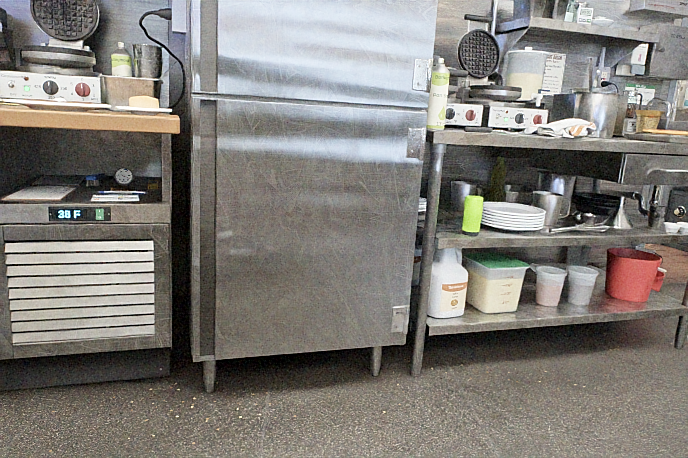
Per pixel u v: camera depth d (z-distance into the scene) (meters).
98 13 1.819
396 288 1.714
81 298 1.558
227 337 1.576
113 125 1.269
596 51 2.646
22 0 1.876
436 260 1.949
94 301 1.567
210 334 1.591
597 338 2.350
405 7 1.510
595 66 2.665
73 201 1.515
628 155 1.916
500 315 2.000
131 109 1.337
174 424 1.532
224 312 1.556
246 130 1.455
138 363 1.752
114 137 2.023
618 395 1.860
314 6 1.434
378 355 1.864
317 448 1.465
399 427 1.587
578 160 2.139
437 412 1.681
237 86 1.421
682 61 2.672
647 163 1.951
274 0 1.399
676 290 3.137
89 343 1.583
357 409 1.669
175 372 1.825
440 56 2.401
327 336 1.677
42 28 1.752
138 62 1.841
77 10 1.793
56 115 1.228
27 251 1.476
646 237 2.065
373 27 1.496
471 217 1.834
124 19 1.986
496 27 2.440
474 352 2.130
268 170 1.499
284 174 1.516
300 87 1.472
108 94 1.529
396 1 1.498
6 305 1.490
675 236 2.110
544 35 2.537
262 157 1.485
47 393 1.649
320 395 1.737
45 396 1.632
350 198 1.593
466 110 1.906
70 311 1.555
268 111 1.461
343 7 1.458
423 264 1.803
